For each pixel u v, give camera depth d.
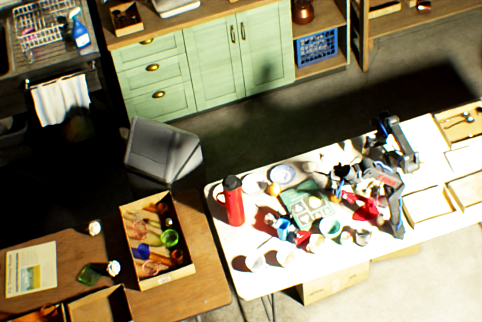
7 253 4.294
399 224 3.938
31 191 5.585
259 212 4.285
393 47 6.128
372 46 5.823
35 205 5.495
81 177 5.617
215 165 5.546
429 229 4.085
